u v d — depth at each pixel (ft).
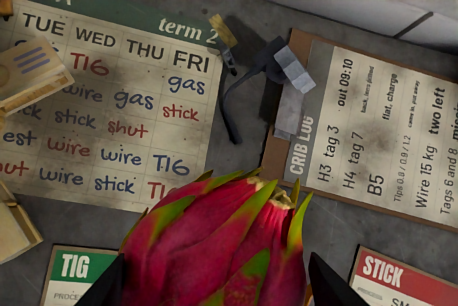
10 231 1.236
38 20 1.578
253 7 1.777
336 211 1.718
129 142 1.580
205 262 0.452
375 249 1.728
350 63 1.818
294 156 1.699
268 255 0.449
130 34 1.644
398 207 1.762
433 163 1.828
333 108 1.769
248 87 1.718
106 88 1.592
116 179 1.549
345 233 1.711
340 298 0.438
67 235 1.489
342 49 1.820
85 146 1.544
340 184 1.723
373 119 1.801
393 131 1.812
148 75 1.634
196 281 0.448
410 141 1.821
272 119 1.707
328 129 1.749
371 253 1.713
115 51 1.621
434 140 1.847
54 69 1.335
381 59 1.858
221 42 1.665
